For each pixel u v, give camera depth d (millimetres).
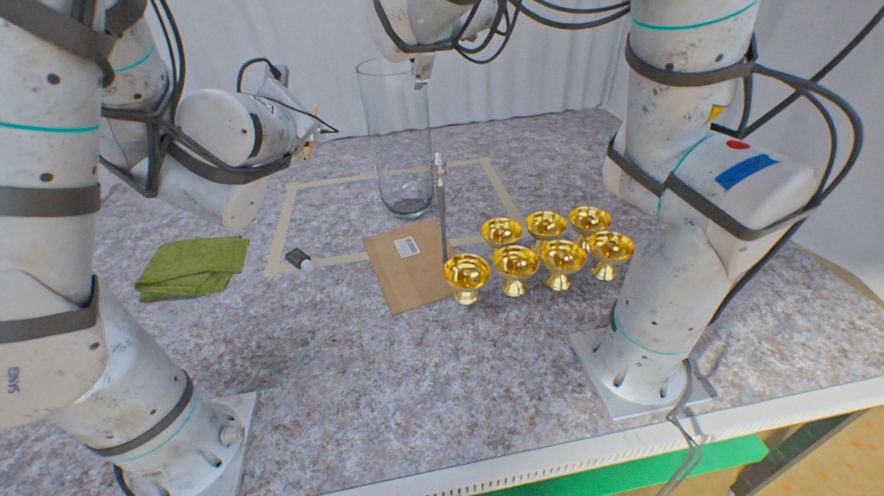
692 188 430
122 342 449
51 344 317
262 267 982
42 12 238
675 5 326
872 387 662
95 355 345
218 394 714
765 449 1095
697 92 373
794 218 407
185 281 920
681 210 447
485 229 942
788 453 989
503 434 631
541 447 615
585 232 909
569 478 1065
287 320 842
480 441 625
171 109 476
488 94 1558
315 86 1430
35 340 308
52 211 286
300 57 1356
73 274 325
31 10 235
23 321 296
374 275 937
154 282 913
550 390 686
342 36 1344
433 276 917
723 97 382
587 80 1609
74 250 318
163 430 499
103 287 444
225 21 1259
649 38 360
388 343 782
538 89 1584
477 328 799
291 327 827
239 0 1234
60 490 602
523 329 790
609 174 522
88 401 423
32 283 298
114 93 408
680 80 366
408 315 835
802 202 414
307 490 583
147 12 1213
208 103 472
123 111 425
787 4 888
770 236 425
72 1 245
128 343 454
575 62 1555
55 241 301
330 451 625
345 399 693
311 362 757
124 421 461
